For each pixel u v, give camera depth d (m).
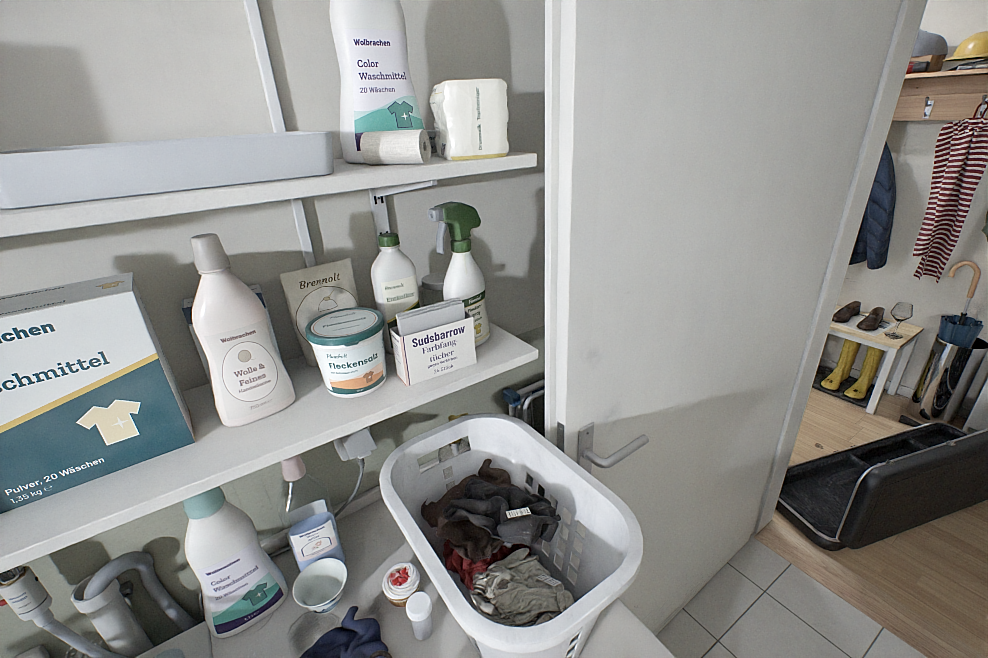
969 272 2.352
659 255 0.842
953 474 1.708
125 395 0.535
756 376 1.331
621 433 0.972
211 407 0.671
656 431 1.066
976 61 2.092
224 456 0.570
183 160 0.439
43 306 0.472
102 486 0.532
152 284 0.660
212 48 0.610
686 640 1.551
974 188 2.136
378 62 0.594
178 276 0.674
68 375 0.497
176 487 0.524
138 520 0.757
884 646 1.504
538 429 1.272
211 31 0.603
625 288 0.813
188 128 0.624
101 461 0.541
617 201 0.725
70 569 0.724
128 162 0.418
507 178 0.939
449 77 0.802
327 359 0.642
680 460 1.203
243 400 0.612
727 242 0.976
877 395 2.536
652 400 1.006
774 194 1.031
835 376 2.822
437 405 1.037
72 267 0.604
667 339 0.958
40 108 0.540
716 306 1.041
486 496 0.763
